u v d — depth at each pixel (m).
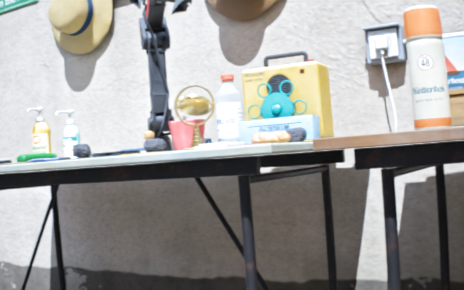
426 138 0.959
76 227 2.371
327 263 1.859
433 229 1.696
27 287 2.530
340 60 1.826
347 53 1.815
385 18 1.753
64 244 2.407
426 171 1.704
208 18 2.052
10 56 2.551
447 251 1.521
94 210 2.320
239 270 2.012
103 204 2.297
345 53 1.818
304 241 1.896
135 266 2.228
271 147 1.176
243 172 1.260
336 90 1.835
